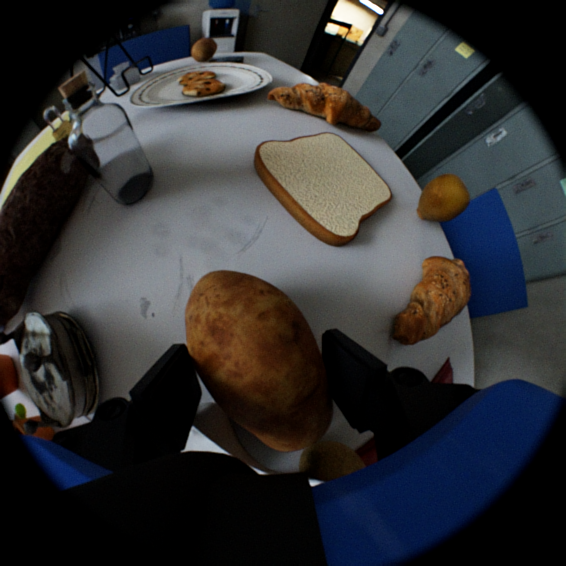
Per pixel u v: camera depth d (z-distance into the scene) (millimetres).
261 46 748
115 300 82
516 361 215
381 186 136
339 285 121
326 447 80
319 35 658
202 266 101
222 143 118
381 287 130
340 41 926
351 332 118
